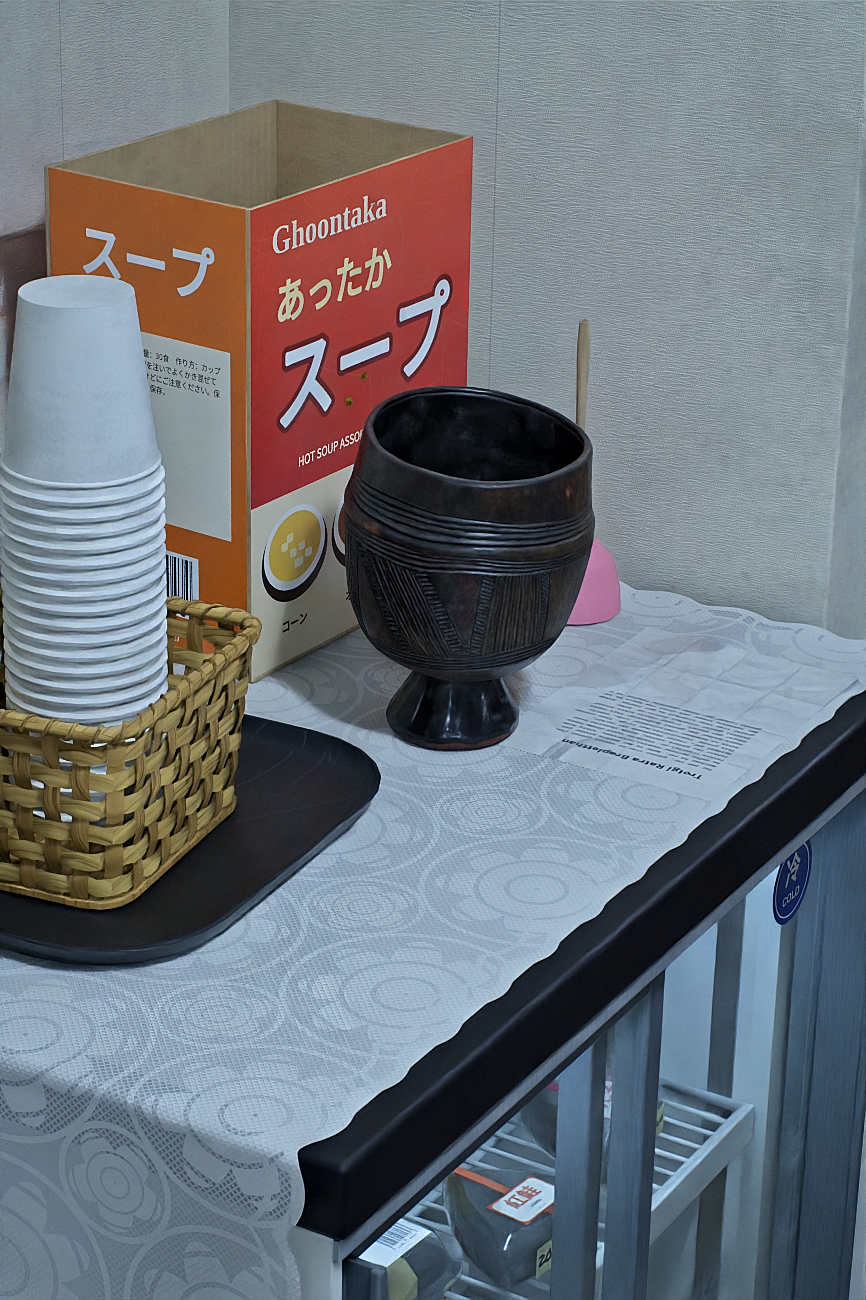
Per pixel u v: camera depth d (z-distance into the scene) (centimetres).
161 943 132.6
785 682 162.9
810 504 169.4
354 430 163.4
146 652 140.9
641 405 172.8
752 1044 177.4
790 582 171.7
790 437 168.6
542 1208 162.0
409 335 165.5
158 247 155.4
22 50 162.7
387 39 173.4
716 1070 179.0
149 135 174.3
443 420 155.8
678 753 154.5
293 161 173.2
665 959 143.9
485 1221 161.2
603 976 137.3
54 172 157.8
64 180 157.6
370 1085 125.0
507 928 137.5
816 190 162.8
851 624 174.9
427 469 157.0
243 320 153.7
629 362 172.3
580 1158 151.1
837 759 157.0
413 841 145.2
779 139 163.0
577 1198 152.0
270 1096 124.0
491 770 152.4
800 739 156.5
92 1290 128.5
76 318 133.9
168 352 157.2
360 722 157.3
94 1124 125.2
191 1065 126.1
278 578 160.9
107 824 135.4
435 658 150.0
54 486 136.0
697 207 166.8
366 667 163.8
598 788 150.7
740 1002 176.8
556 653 166.0
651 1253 186.5
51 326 134.1
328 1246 121.7
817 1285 181.5
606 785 151.0
